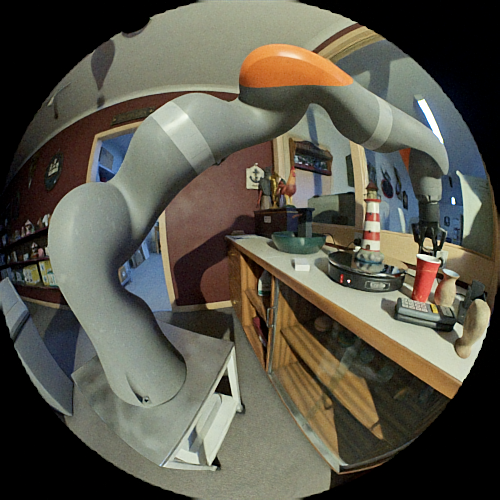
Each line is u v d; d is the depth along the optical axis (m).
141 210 0.218
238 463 0.207
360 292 0.323
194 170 0.198
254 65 0.114
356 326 0.227
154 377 0.208
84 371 0.165
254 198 1.599
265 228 1.343
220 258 1.611
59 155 0.620
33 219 0.581
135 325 0.207
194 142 0.159
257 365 0.918
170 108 0.127
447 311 0.100
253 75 0.132
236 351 1.060
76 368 0.414
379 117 0.132
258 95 0.167
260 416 0.518
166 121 0.130
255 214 1.539
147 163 0.155
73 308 0.123
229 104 0.172
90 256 0.134
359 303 0.277
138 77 0.597
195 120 0.141
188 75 0.852
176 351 0.332
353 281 0.336
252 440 0.360
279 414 0.521
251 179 1.520
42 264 0.659
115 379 0.160
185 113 0.132
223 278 1.662
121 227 0.187
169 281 1.471
